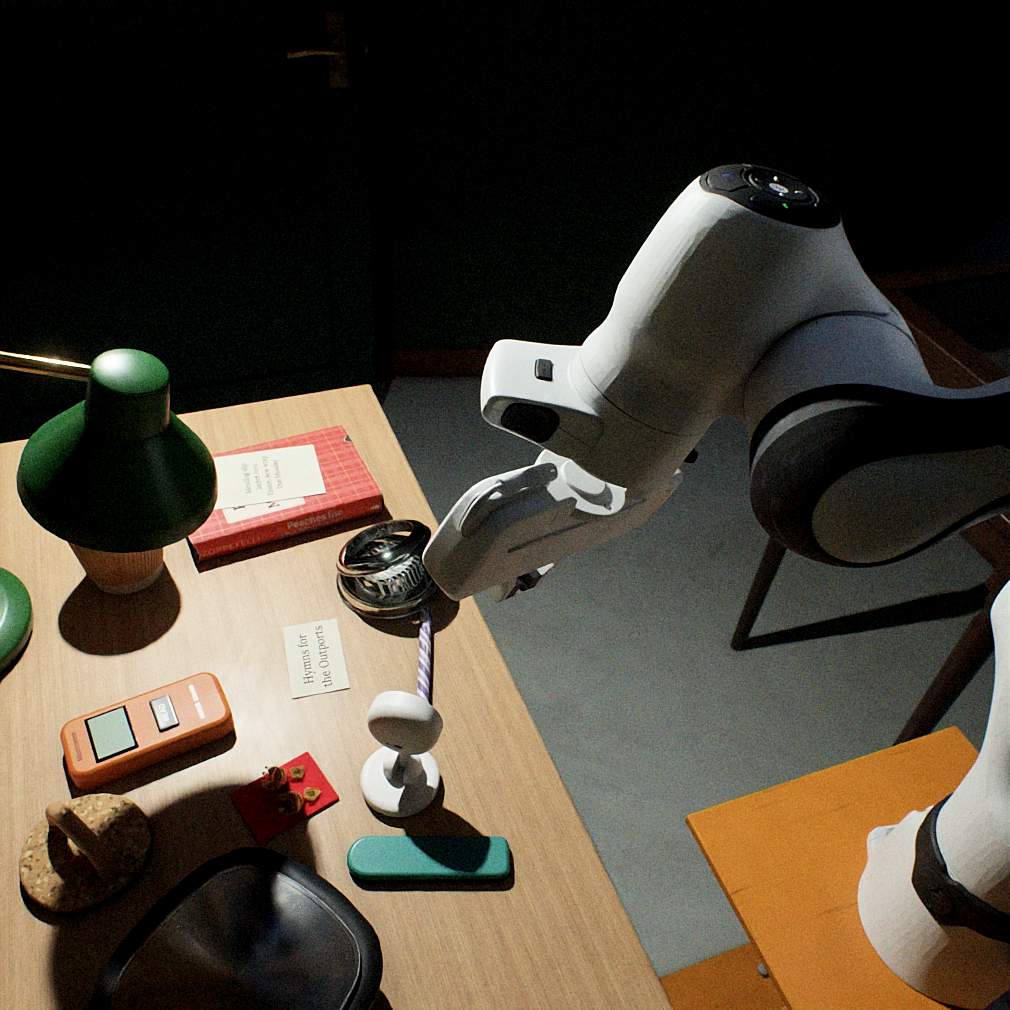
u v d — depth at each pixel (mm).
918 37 2567
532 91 2262
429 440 2588
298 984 631
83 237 1985
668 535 2382
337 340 2406
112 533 658
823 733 1970
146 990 621
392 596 952
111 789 789
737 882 845
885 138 2772
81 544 660
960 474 408
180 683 845
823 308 472
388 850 758
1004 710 656
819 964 797
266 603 953
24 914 708
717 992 1552
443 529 532
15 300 2034
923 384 422
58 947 693
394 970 700
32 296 2042
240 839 766
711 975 1572
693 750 1912
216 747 826
